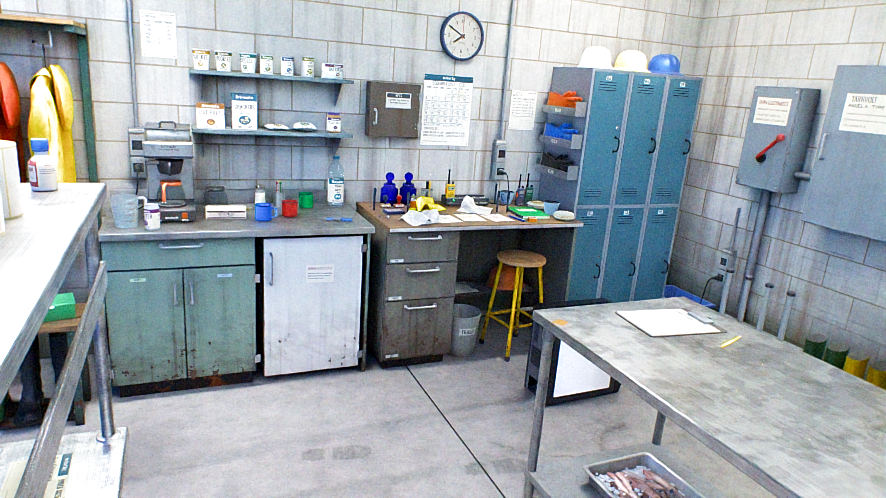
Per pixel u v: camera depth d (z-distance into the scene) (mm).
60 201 1001
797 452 1419
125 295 2879
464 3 3755
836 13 3569
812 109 3687
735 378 1775
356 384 3364
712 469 2832
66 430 2762
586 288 4177
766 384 1752
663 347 1956
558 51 4097
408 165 3907
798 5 3784
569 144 3834
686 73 4562
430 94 3828
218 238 2972
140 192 3326
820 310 3732
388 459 2727
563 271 3902
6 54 2947
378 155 3811
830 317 3676
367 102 3652
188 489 2441
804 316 3830
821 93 3672
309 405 3118
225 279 3040
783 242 3944
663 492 2203
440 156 3976
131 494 2389
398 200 3741
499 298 4469
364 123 3721
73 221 888
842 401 1684
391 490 2524
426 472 2657
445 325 3584
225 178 3496
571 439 2990
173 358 3049
